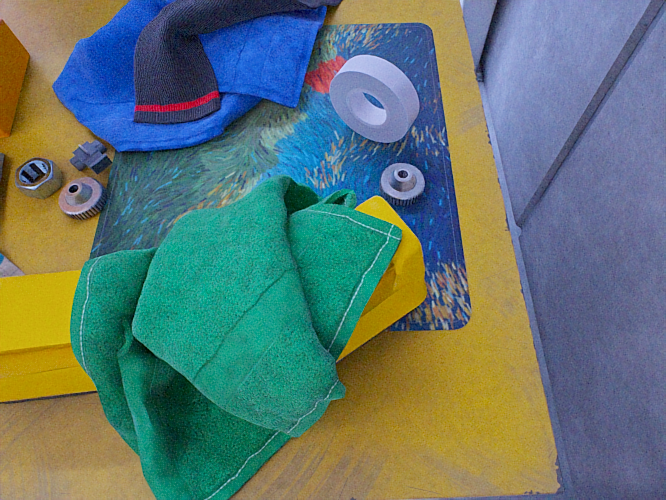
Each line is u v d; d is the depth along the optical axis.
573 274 1.032
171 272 0.282
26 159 0.419
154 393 0.292
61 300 0.288
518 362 0.329
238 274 0.264
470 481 0.298
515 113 1.335
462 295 0.351
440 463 0.303
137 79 0.428
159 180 0.404
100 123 0.419
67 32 0.490
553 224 1.121
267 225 0.273
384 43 0.469
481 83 1.615
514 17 1.310
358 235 0.289
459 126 0.422
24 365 0.286
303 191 0.355
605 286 0.906
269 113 0.433
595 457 0.966
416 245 0.289
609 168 0.875
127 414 0.284
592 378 0.967
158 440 0.281
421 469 0.301
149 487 0.301
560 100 1.059
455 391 0.322
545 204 1.161
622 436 0.866
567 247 1.055
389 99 0.363
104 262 0.285
